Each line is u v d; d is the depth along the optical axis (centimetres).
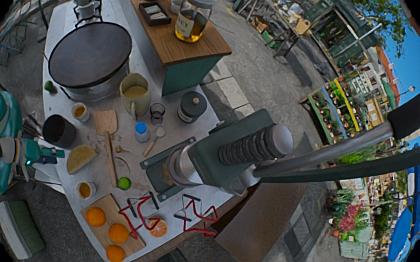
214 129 21.0
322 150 13.2
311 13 489.6
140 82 50.0
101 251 35.5
